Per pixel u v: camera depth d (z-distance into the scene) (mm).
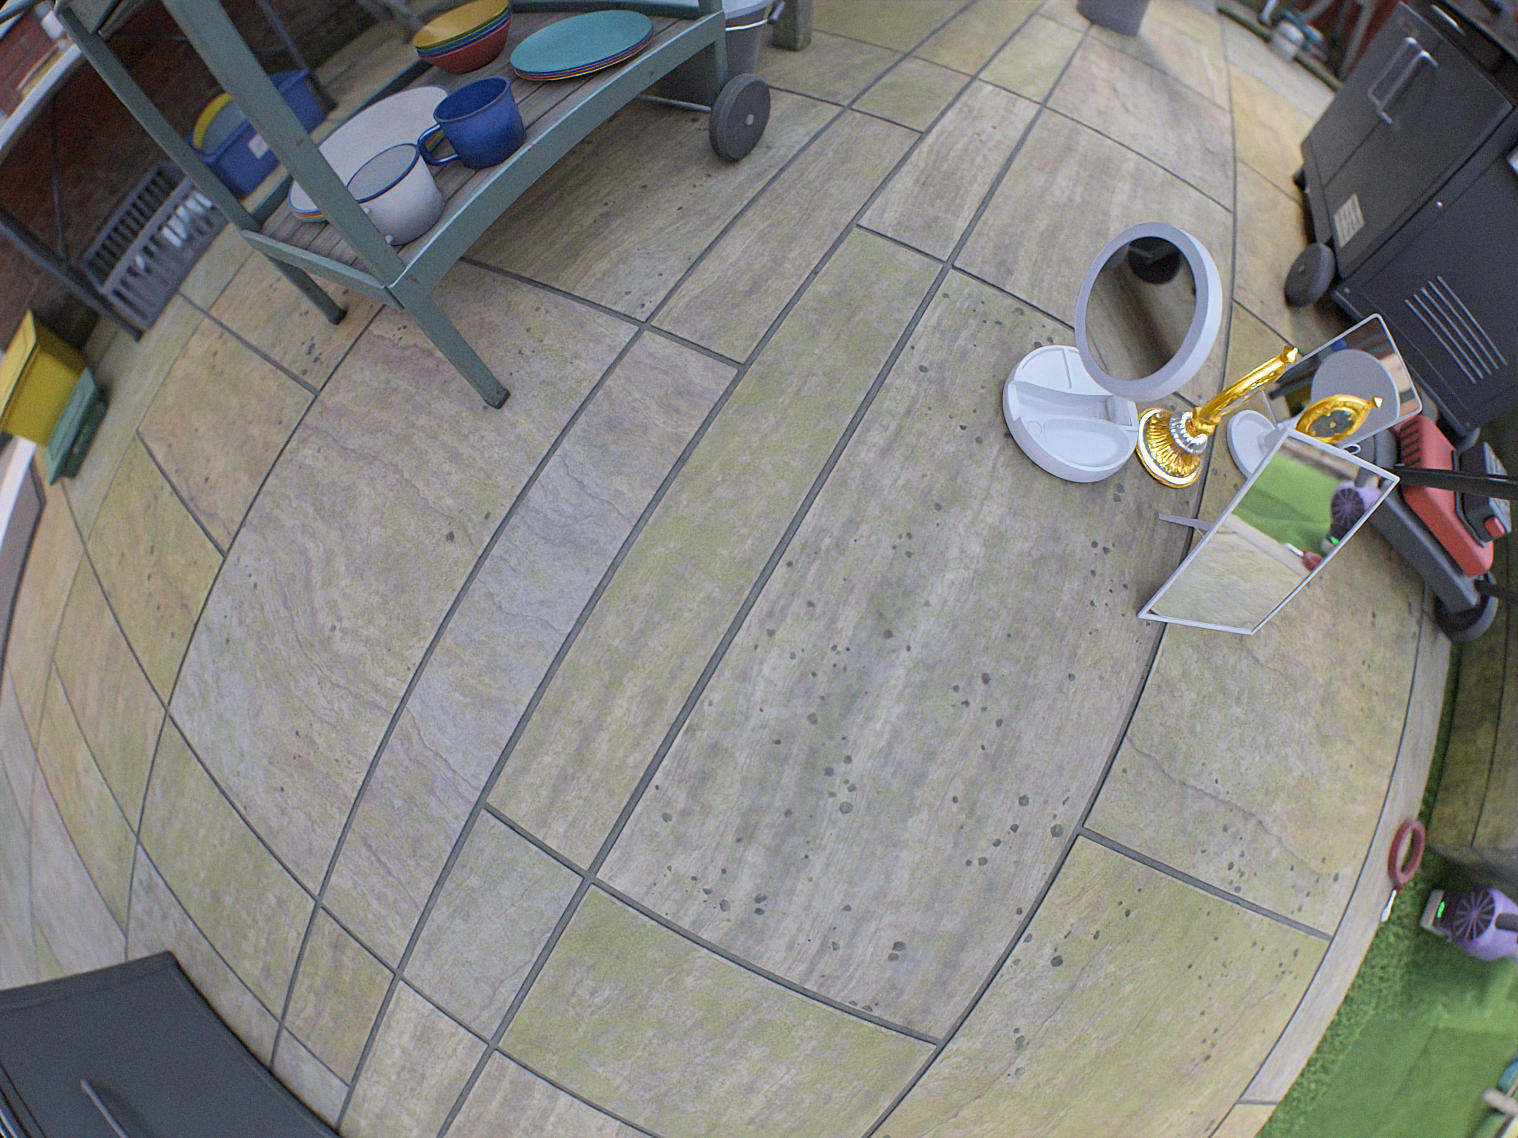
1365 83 440
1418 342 542
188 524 655
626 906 548
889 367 689
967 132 801
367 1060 477
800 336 695
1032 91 848
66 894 469
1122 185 782
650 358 690
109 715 577
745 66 734
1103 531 636
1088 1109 463
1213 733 578
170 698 592
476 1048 496
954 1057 498
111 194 641
